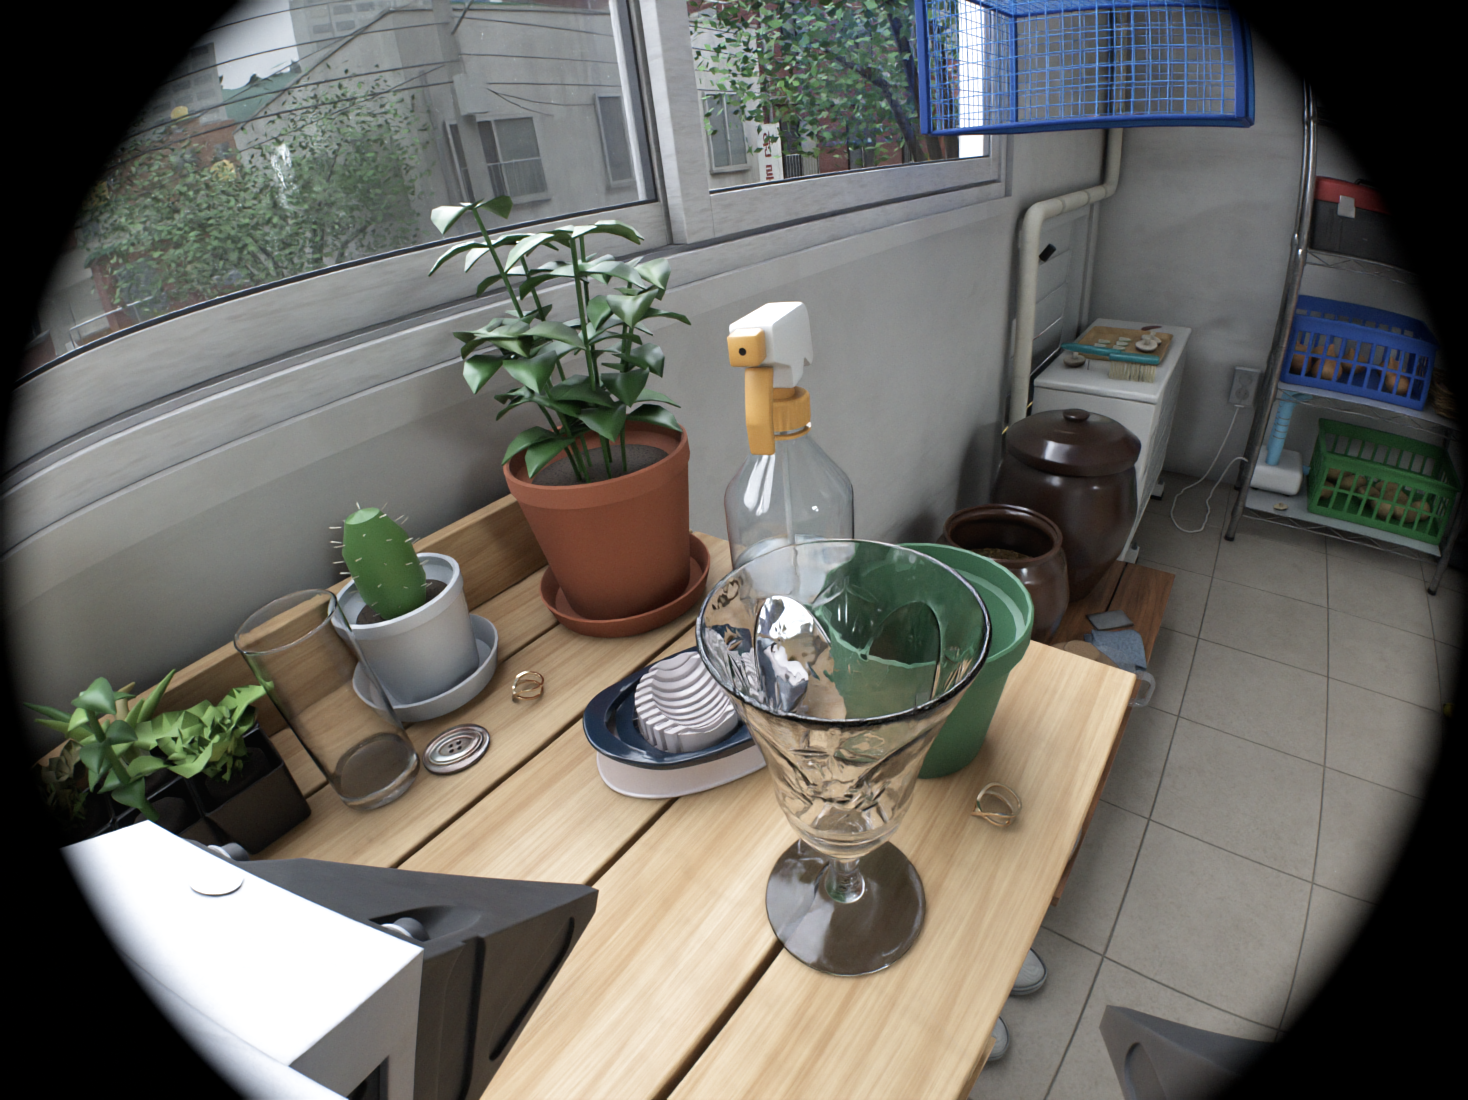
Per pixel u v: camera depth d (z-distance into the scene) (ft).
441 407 1.588
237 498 1.272
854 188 2.867
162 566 1.183
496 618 1.639
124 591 1.134
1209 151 5.470
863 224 2.964
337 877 0.261
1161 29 5.160
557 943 0.341
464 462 1.678
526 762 1.237
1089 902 3.255
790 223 2.621
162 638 1.210
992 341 4.617
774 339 1.030
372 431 1.468
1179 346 5.602
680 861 1.007
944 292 3.747
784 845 1.012
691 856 1.012
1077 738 1.116
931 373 3.892
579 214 1.944
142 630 1.175
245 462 1.267
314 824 1.124
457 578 1.330
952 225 3.612
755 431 1.114
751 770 1.135
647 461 1.530
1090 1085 2.500
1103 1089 2.471
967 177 3.778
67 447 1.057
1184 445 6.954
